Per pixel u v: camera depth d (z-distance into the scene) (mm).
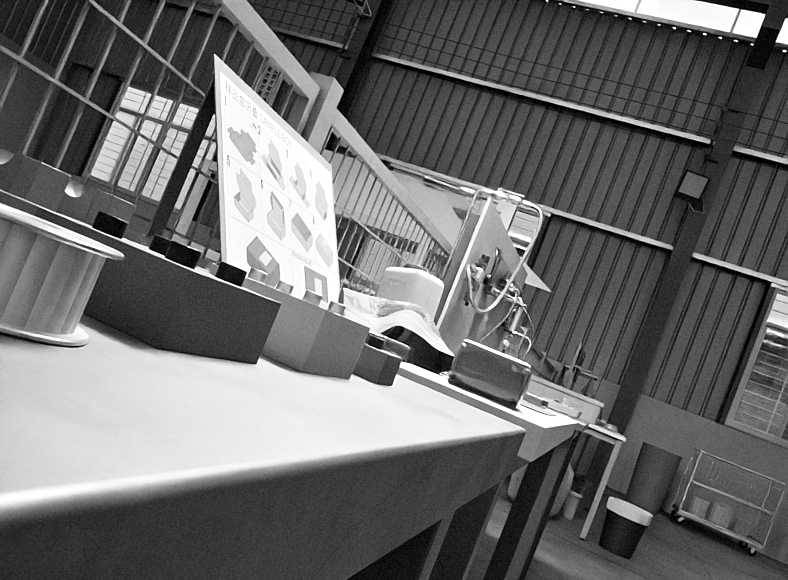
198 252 213
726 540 9018
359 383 347
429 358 1132
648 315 10063
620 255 10491
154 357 178
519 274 3206
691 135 10326
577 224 10747
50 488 72
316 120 1283
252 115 1041
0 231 134
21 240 135
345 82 11650
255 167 1027
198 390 158
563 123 11073
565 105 10937
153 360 173
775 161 10101
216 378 185
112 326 200
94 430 98
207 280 205
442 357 1155
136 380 142
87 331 176
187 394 149
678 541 6958
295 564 145
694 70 10638
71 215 440
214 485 101
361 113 12110
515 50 11505
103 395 119
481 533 771
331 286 1275
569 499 5574
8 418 88
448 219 5850
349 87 12011
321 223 1268
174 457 100
